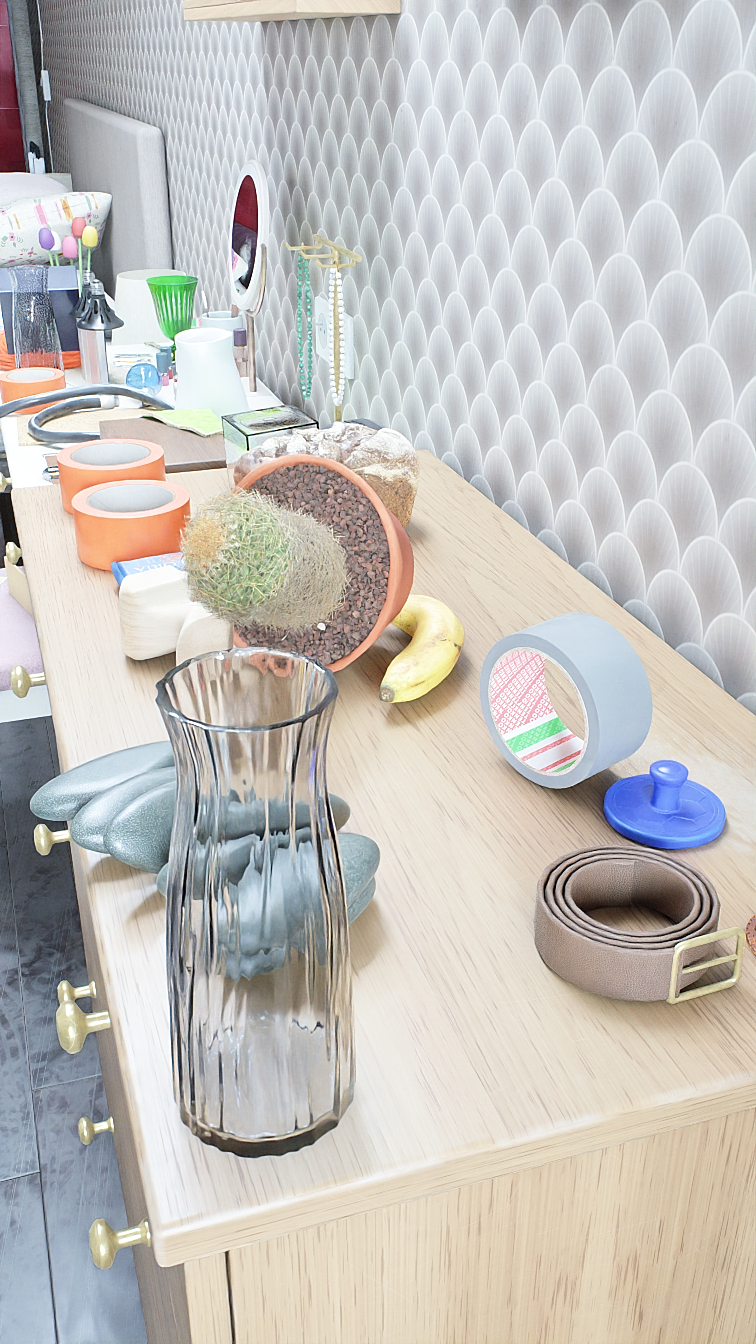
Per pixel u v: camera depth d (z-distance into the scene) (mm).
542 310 1129
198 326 2444
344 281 1698
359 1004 600
